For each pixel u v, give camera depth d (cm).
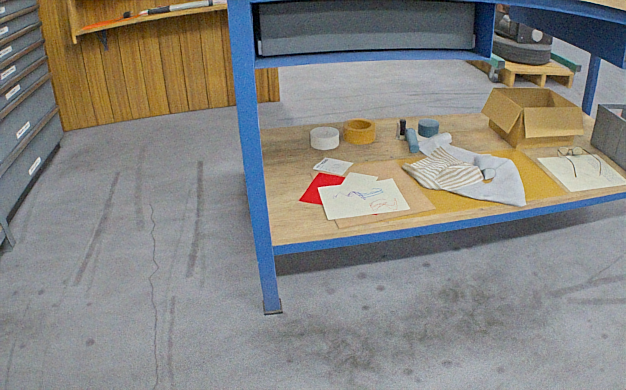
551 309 106.0
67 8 186.1
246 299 115.5
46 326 102.3
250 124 81.3
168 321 107.8
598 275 115.2
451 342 100.3
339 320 108.7
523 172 121.7
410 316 108.8
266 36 79.7
